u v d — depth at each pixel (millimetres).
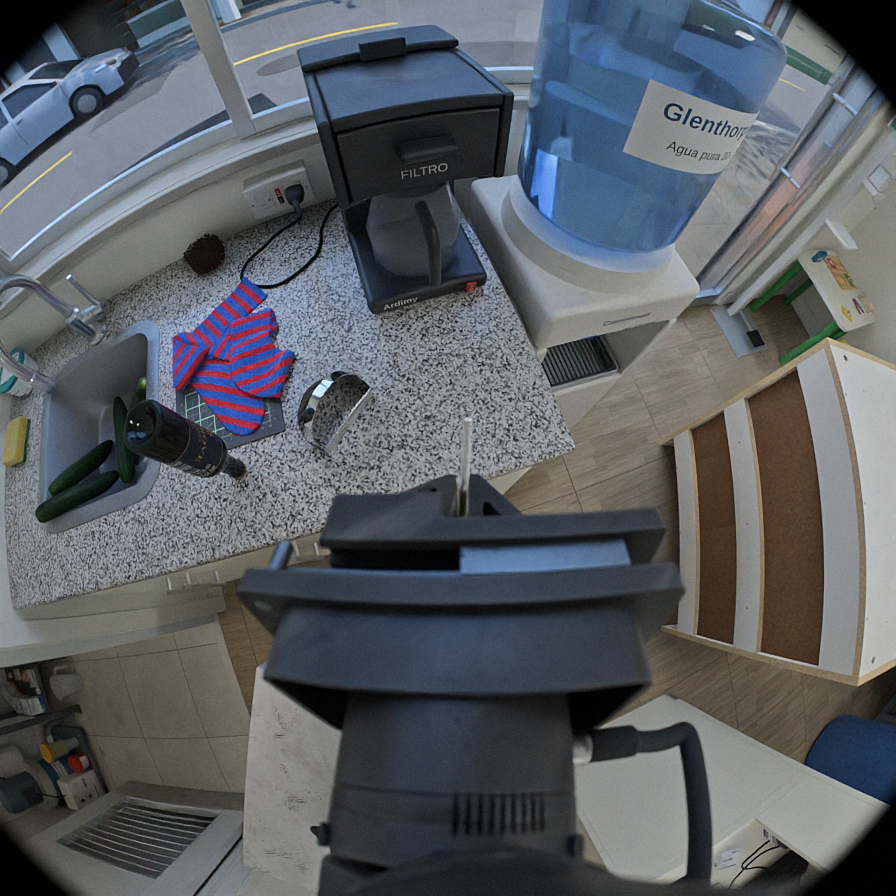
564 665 64
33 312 495
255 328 520
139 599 844
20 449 480
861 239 963
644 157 282
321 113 236
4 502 481
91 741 1073
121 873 436
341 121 235
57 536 457
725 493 979
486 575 79
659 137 253
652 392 1456
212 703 1172
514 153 617
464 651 69
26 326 510
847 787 296
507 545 88
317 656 70
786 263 1102
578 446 1404
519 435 484
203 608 1126
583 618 71
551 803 51
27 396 531
